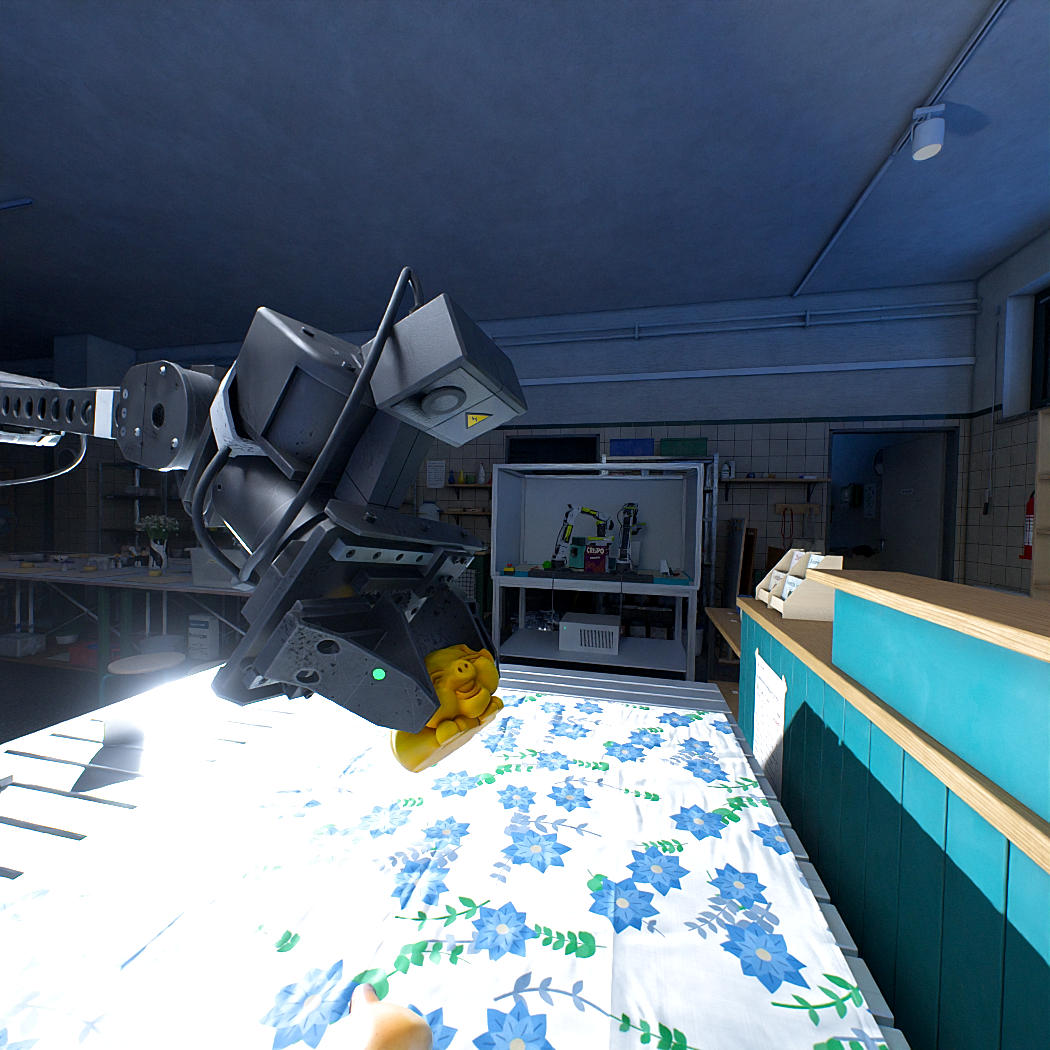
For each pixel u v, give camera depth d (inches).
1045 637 15.72
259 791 25.05
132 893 18.24
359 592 7.65
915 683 26.13
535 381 191.39
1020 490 135.92
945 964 22.94
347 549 6.87
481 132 100.32
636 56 83.10
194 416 9.78
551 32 79.31
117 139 104.43
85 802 23.84
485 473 198.13
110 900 17.89
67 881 18.75
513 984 15.02
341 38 81.10
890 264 147.67
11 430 17.48
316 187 118.44
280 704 36.48
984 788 19.91
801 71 85.19
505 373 8.82
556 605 254.06
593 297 174.13
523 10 75.97
